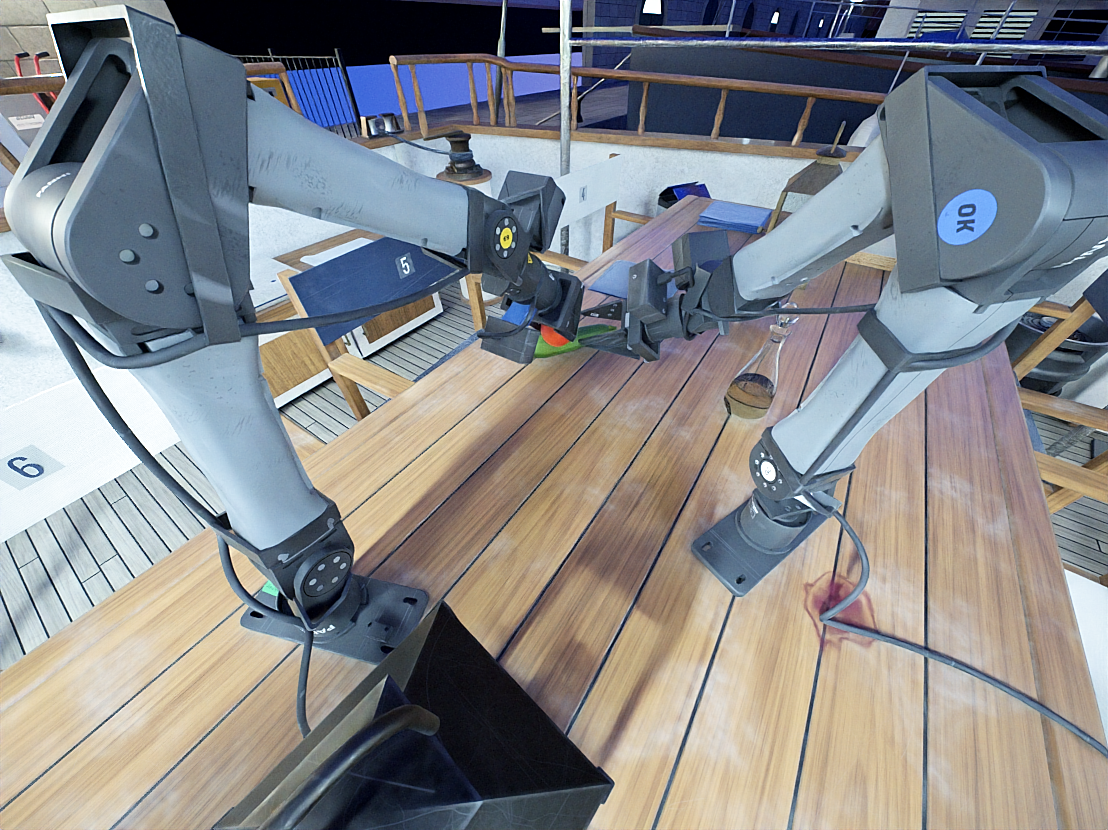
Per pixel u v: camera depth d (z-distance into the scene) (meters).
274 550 0.286
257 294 1.490
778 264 0.349
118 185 0.149
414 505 0.510
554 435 0.597
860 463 0.555
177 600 0.425
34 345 1.369
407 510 0.505
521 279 0.411
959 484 0.528
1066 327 1.040
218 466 0.238
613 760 0.329
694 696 0.361
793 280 0.363
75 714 0.352
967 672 0.368
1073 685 0.362
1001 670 0.373
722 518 0.494
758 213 1.262
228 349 0.212
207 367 0.207
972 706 0.353
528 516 0.497
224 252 0.185
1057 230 0.177
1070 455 1.505
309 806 0.088
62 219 0.144
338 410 1.711
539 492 0.523
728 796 0.313
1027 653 0.383
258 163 0.192
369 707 0.140
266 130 0.190
